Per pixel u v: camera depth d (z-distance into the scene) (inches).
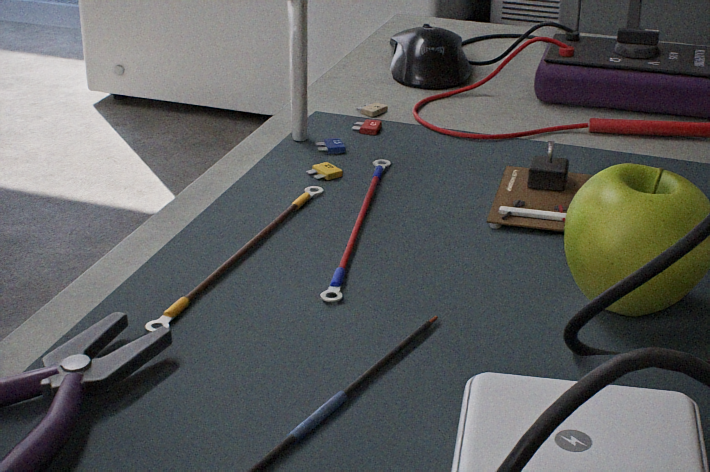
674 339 23.03
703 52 35.92
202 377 21.63
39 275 89.44
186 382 21.47
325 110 35.06
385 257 26.10
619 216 22.27
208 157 111.26
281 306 24.06
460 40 38.42
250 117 121.25
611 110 35.32
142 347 21.44
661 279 22.34
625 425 18.12
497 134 32.59
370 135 32.90
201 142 114.75
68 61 137.72
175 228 27.61
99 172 107.71
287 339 22.88
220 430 20.13
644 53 35.16
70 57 139.13
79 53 140.60
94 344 21.67
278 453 19.34
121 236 95.69
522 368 22.02
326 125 33.59
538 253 26.36
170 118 120.74
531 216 27.52
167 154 111.84
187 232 27.15
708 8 44.08
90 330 22.05
